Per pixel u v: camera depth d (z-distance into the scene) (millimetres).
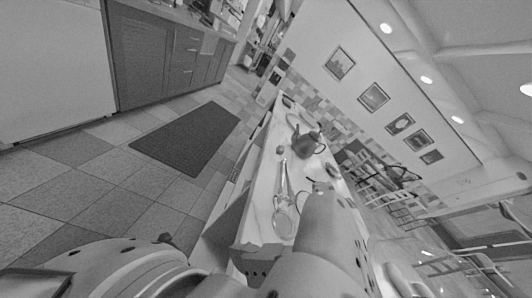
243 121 2386
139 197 886
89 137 940
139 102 1202
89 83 811
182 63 1424
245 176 866
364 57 2811
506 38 1745
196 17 1287
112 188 839
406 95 3115
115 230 737
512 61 1737
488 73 2279
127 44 873
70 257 99
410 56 3055
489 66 2176
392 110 3353
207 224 918
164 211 914
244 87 3671
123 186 875
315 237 82
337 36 2676
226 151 1642
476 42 2031
